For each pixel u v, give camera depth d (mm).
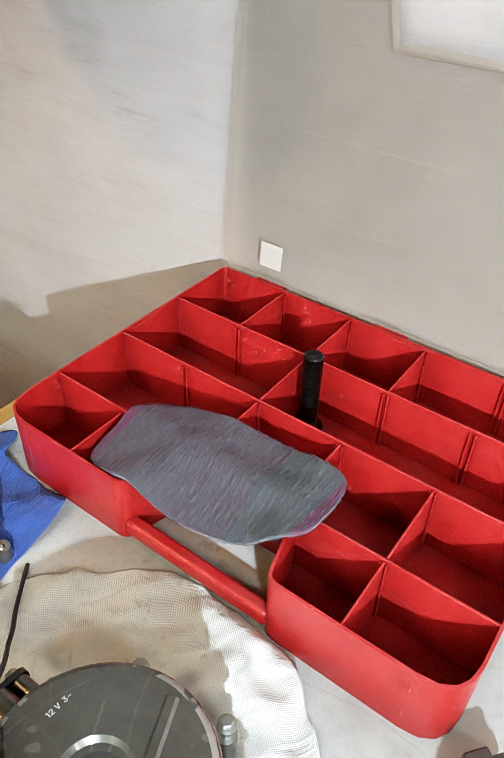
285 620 500
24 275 1213
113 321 1116
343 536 520
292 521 519
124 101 853
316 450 626
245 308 847
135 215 950
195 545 596
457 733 478
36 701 403
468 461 635
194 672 497
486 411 706
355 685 486
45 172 1024
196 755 380
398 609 524
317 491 549
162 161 866
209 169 825
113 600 548
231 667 494
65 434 694
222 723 433
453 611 486
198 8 721
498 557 555
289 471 568
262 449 589
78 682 413
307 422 686
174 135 832
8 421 711
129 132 875
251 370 762
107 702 404
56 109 938
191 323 784
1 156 1072
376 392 665
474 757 438
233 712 480
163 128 837
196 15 727
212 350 786
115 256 1025
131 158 897
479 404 707
